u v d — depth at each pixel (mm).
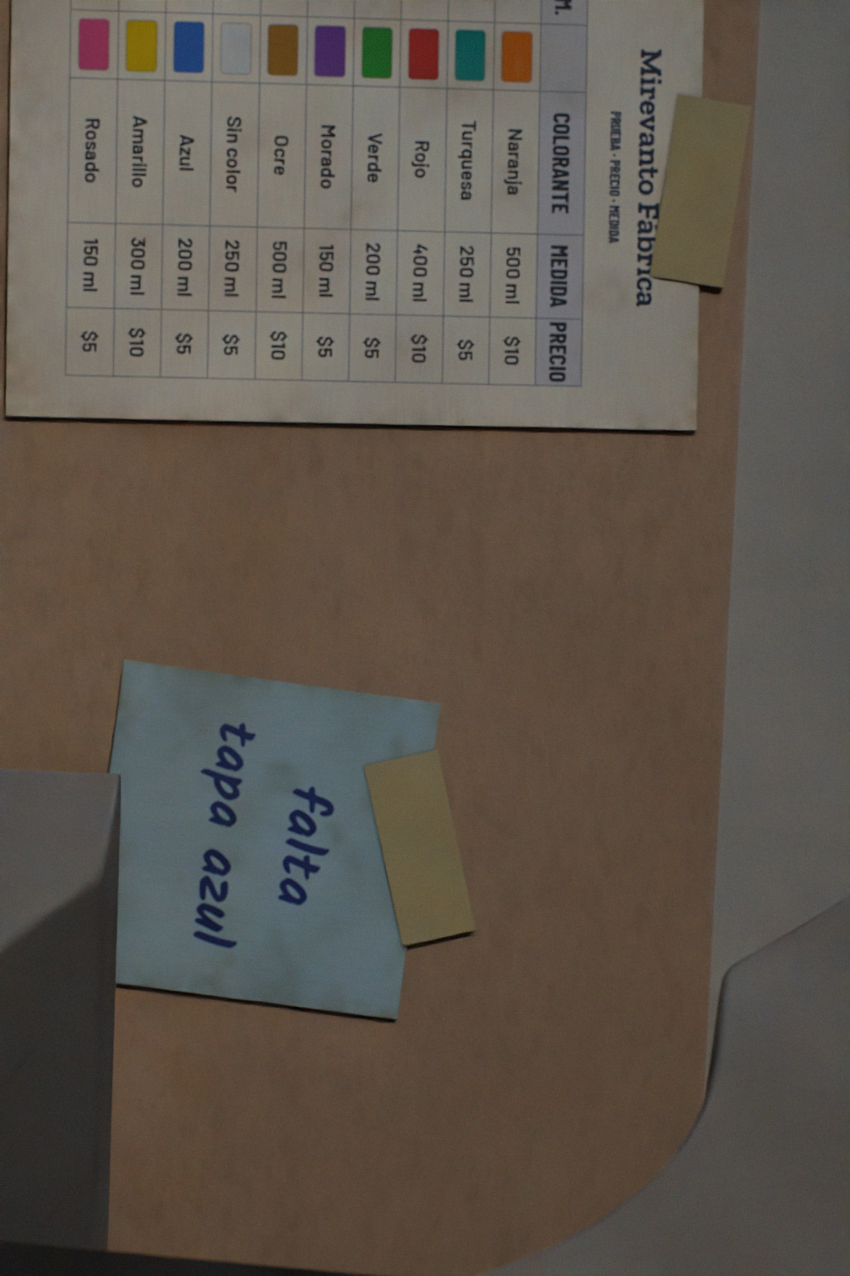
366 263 699
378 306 700
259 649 700
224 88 697
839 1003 207
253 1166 702
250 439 700
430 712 702
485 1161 706
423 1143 705
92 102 694
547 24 702
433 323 701
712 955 709
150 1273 172
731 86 707
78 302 695
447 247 701
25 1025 206
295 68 698
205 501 699
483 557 704
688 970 709
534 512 705
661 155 704
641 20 703
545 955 706
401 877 702
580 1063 707
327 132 698
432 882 702
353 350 700
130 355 696
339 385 699
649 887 708
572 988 707
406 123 700
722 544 708
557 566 705
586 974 707
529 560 705
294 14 698
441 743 704
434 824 702
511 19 701
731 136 705
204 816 699
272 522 700
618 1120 708
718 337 707
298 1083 702
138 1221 700
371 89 699
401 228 700
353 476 701
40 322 694
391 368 700
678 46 704
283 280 698
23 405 694
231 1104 701
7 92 695
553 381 703
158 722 697
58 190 694
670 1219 175
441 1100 705
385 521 702
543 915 706
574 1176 707
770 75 707
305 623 701
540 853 706
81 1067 218
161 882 698
